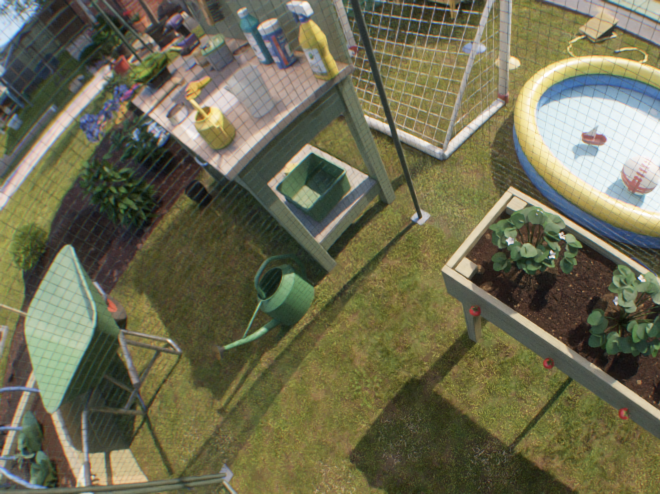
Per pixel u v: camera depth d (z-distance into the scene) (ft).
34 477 3.011
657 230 4.754
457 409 4.796
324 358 5.086
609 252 2.816
